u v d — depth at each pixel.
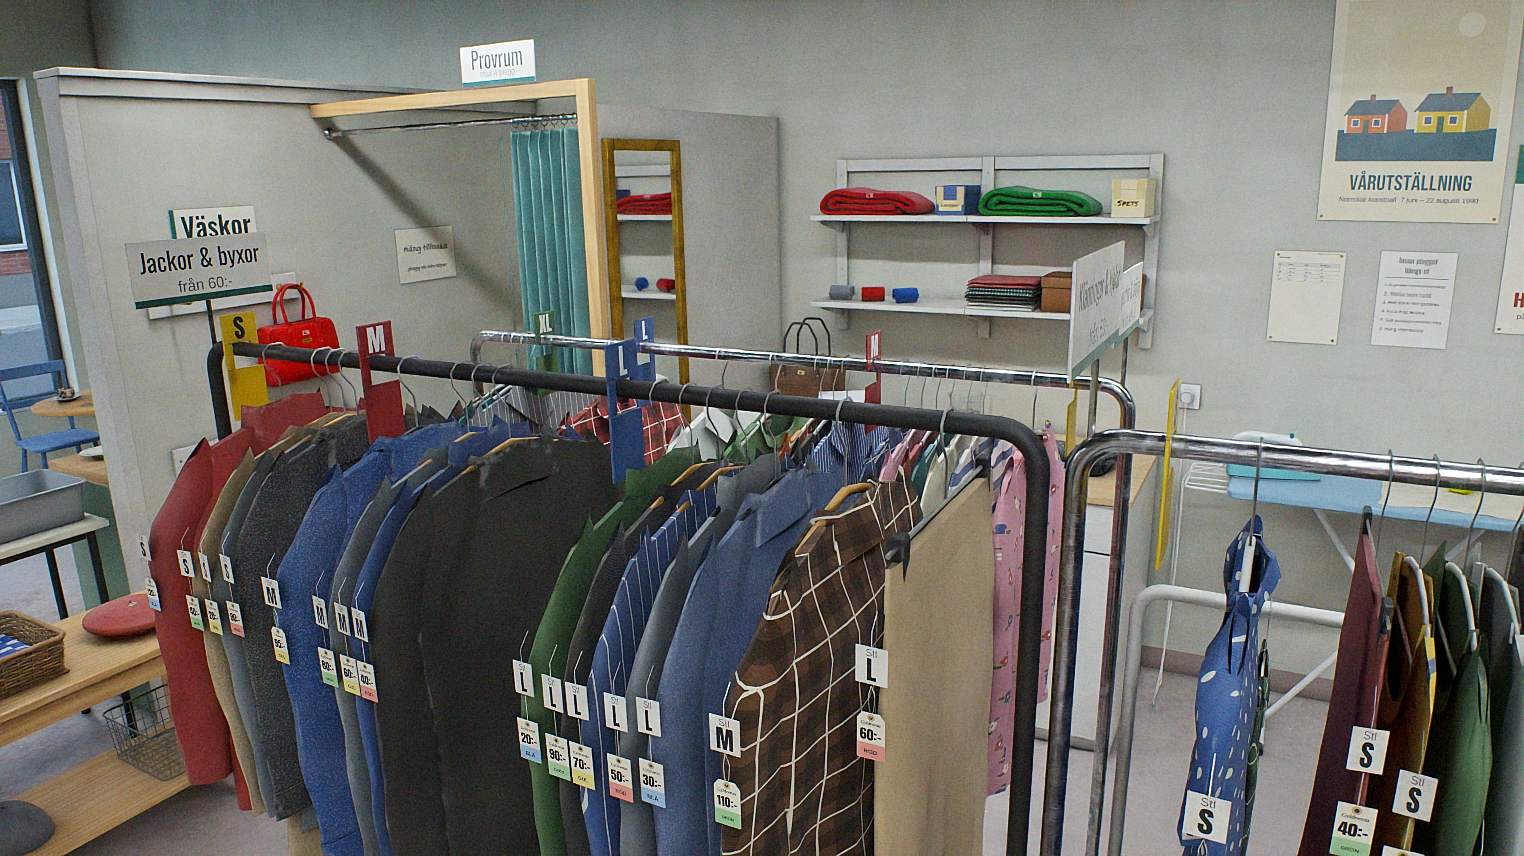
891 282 3.804
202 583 1.424
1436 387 3.005
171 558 1.485
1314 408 3.190
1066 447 1.634
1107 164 3.310
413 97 3.177
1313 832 0.978
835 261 3.896
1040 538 1.050
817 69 3.747
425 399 4.045
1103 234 3.387
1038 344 3.585
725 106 3.970
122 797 2.680
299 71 5.118
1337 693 0.973
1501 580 0.859
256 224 3.295
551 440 1.477
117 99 2.844
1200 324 3.302
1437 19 2.781
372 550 1.251
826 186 3.841
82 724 3.381
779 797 1.056
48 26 5.728
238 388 1.671
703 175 3.435
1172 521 3.497
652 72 4.095
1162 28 3.147
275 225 3.359
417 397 4.006
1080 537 1.031
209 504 1.519
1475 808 0.706
